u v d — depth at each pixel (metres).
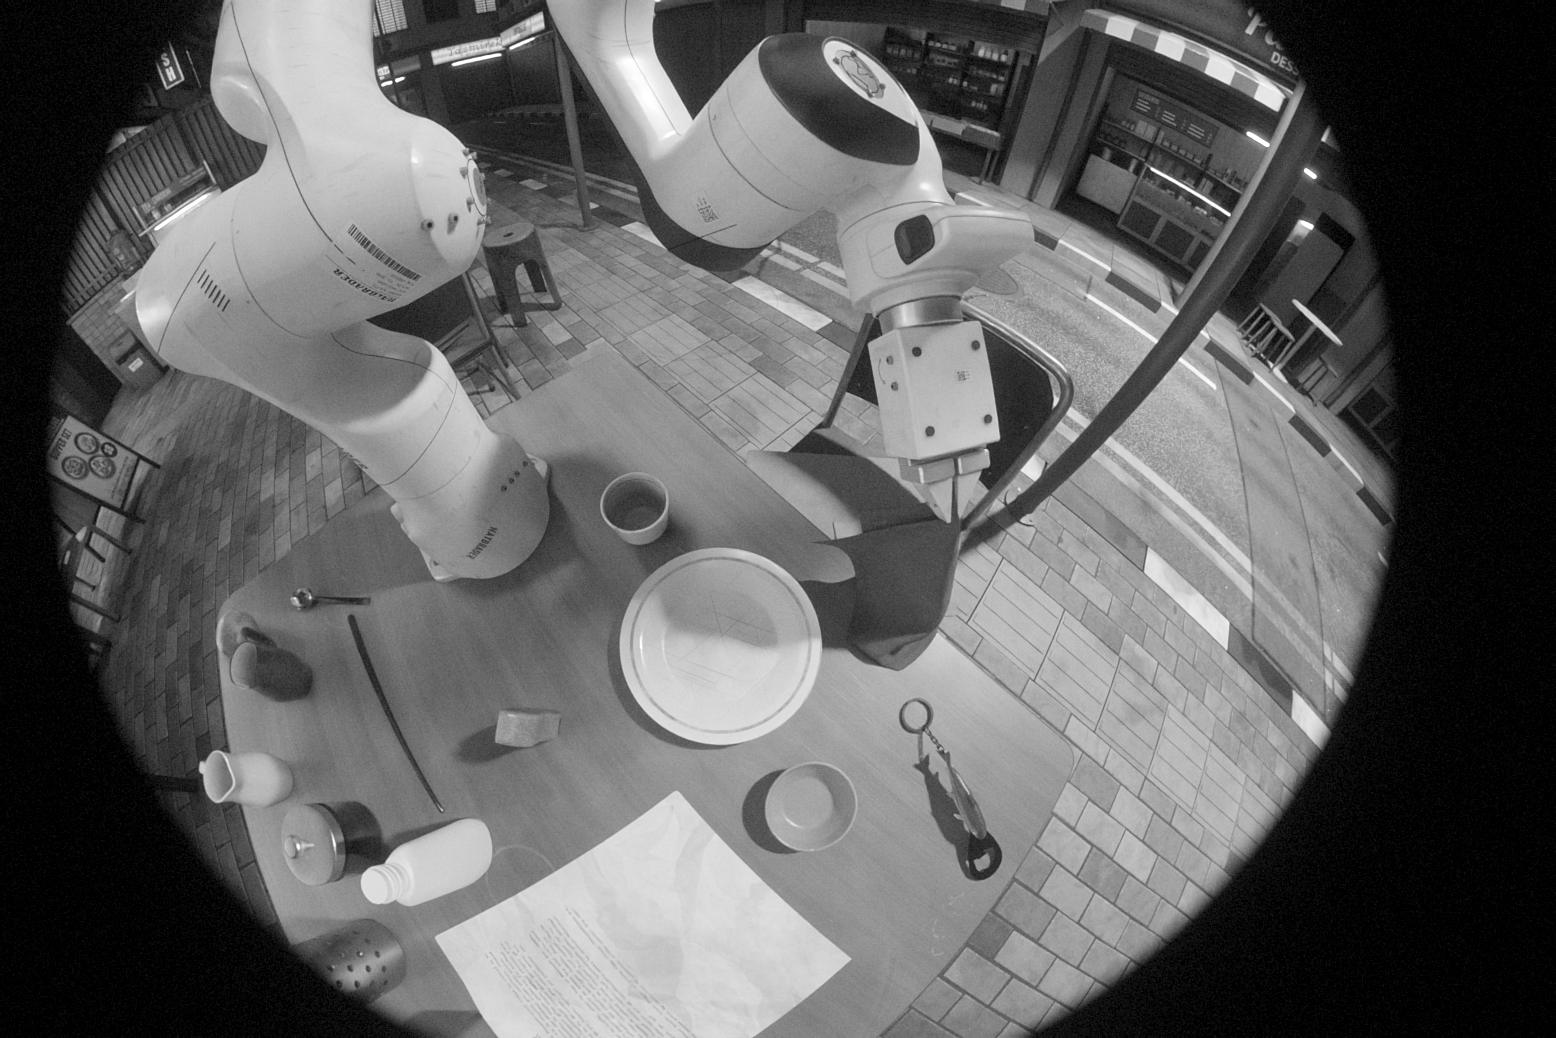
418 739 0.252
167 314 0.093
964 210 0.153
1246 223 0.371
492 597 0.353
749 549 0.400
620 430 0.498
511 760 0.256
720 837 0.229
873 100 0.148
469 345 1.060
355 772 0.216
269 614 0.294
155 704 0.481
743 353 1.761
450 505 0.290
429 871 0.133
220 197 0.098
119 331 1.381
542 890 0.185
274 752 0.199
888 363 0.231
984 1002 0.298
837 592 0.370
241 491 1.173
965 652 0.953
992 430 0.223
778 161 0.171
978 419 0.222
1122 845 0.486
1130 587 1.012
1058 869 0.502
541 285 2.084
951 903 0.173
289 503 1.169
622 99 0.215
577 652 0.326
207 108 1.271
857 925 0.172
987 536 1.191
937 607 0.293
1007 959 0.368
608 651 0.329
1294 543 0.971
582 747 0.272
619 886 0.196
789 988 0.138
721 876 0.206
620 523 0.402
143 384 1.640
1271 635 0.730
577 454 0.472
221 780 0.128
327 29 0.100
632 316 1.941
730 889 0.199
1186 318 0.573
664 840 0.225
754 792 0.254
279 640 0.278
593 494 0.437
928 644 0.330
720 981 0.144
